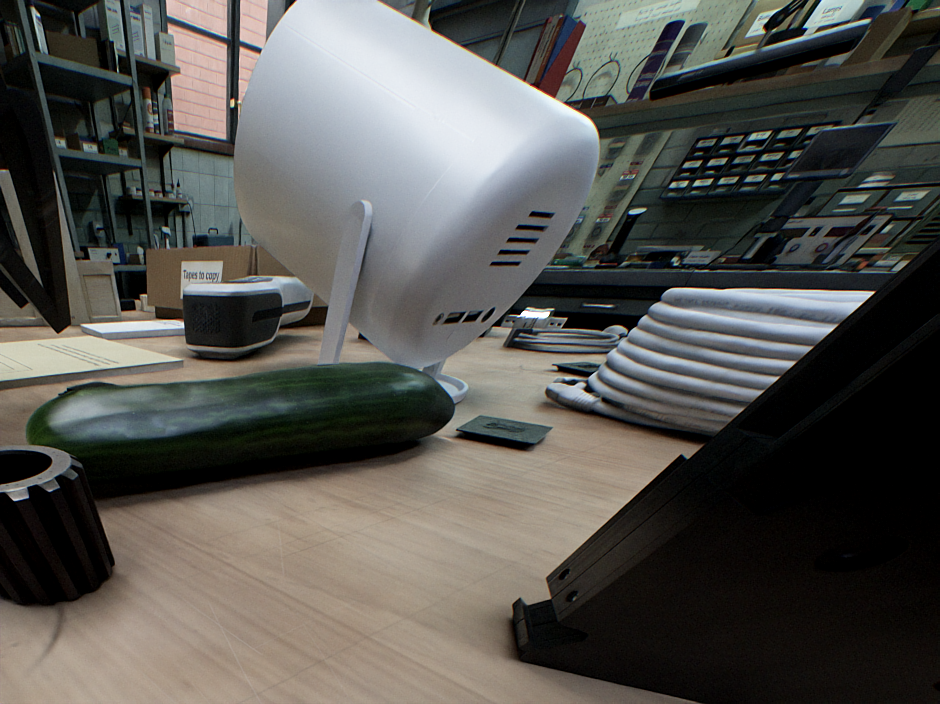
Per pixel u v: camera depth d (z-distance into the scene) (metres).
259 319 0.339
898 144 1.692
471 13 2.228
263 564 0.112
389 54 0.161
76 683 0.080
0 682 0.081
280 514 0.134
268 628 0.093
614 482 0.153
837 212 1.752
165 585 0.105
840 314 0.143
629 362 0.200
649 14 1.859
